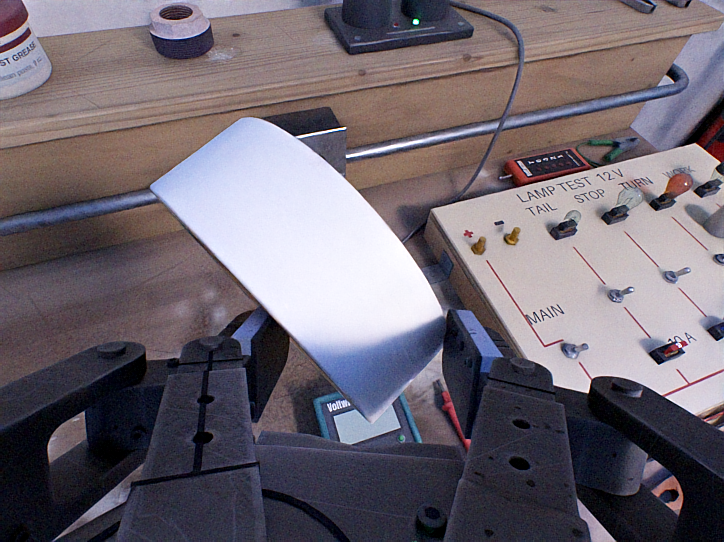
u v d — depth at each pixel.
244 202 0.103
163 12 0.406
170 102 0.369
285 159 0.108
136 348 0.085
